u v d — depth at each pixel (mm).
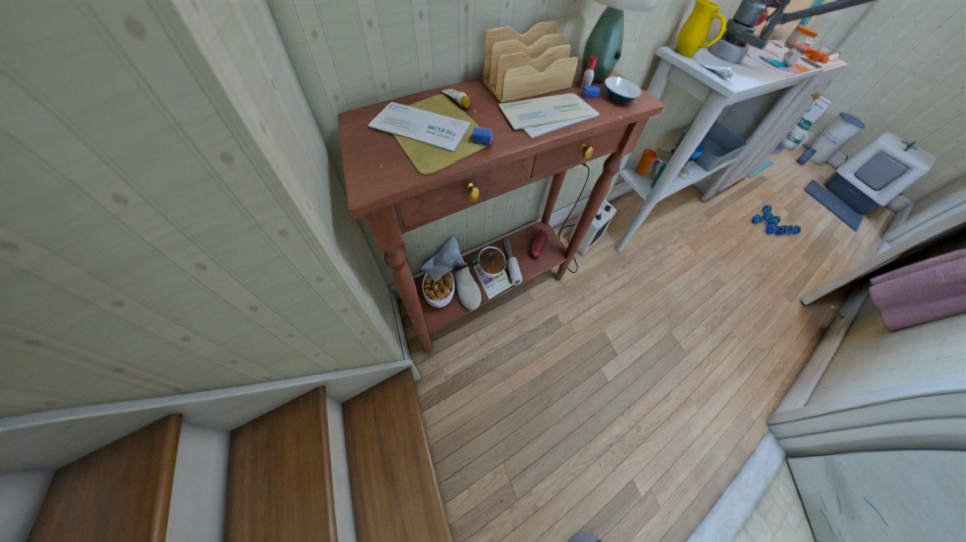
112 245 240
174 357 381
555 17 667
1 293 206
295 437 593
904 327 766
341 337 587
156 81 186
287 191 309
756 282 1322
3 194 170
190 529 425
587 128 552
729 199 1689
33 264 207
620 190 1590
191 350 391
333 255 436
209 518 469
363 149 492
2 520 312
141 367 359
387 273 1063
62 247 213
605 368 1073
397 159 475
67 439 346
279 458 569
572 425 959
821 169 1988
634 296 1260
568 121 558
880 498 604
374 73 562
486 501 836
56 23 138
